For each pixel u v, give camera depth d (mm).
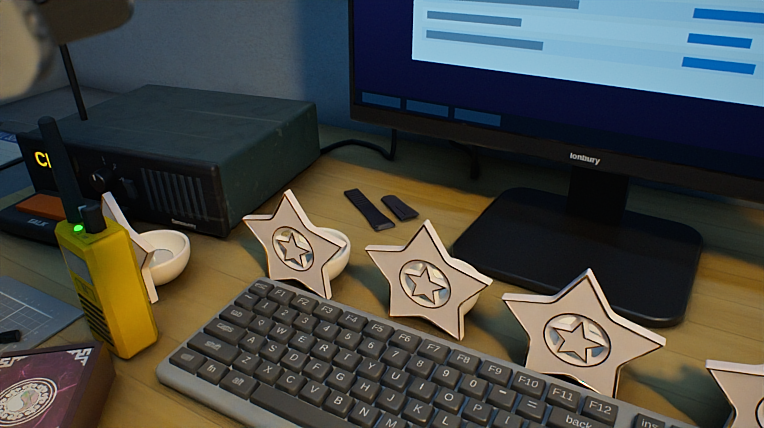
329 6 861
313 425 387
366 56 608
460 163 802
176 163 605
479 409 391
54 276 585
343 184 754
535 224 627
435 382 419
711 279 550
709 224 640
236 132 678
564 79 504
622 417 386
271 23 932
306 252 521
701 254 588
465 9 530
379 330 463
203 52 1043
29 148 691
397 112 613
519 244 593
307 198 722
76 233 429
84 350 435
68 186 428
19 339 495
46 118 406
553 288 528
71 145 659
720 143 455
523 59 517
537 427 376
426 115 595
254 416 404
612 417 380
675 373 445
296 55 935
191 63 1072
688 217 654
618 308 499
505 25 515
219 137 665
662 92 465
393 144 808
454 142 768
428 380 423
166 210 645
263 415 404
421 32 563
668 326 489
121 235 433
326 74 920
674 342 475
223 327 475
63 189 428
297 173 756
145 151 637
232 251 618
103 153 643
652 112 474
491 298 534
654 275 539
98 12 115
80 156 661
